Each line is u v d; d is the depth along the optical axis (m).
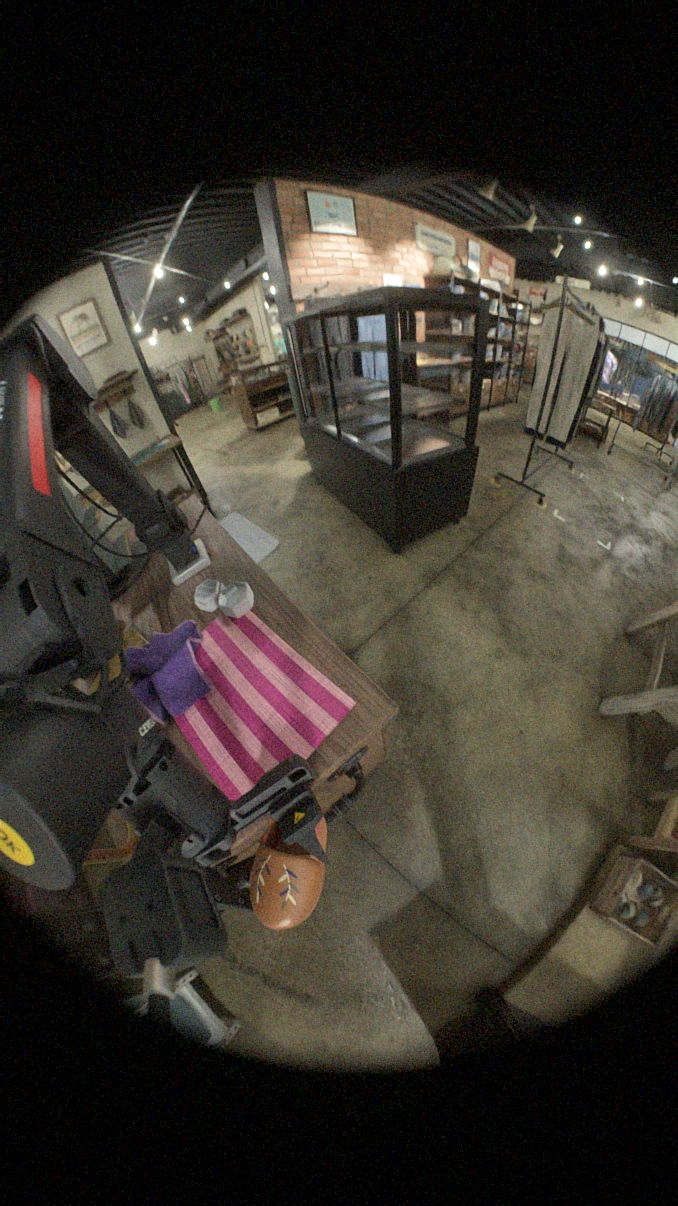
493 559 1.570
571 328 0.934
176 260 1.321
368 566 1.620
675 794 0.550
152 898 0.051
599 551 1.546
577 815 0.762
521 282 3.184
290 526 1.923
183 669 0.324
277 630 0.374
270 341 4.286
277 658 0.347
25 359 0.054
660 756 0.780
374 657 1.293
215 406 4.995
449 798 0.911
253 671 0.339
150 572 0.488
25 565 0.066
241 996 0.411
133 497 0.275
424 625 1.363
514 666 1.186
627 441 2.985
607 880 0.522
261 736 0.291
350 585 1.551
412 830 0.857
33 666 0.076
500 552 1.598
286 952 0.571
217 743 0.288
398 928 0.627
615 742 0.889
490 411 3.311
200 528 0.549
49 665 0.084
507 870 0.703
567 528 1.696
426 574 1.546
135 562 0.496
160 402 1.553
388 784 0.972
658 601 1.257
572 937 0.428
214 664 0.349
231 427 3.917
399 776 0.986
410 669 1.242
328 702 0.309
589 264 1.119
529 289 3.217
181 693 0.310
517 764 0.942
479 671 1.197
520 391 4.401
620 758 0.842
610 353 2.998
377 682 1.223
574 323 0.894
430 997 0.415
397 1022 0.348
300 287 1.185
